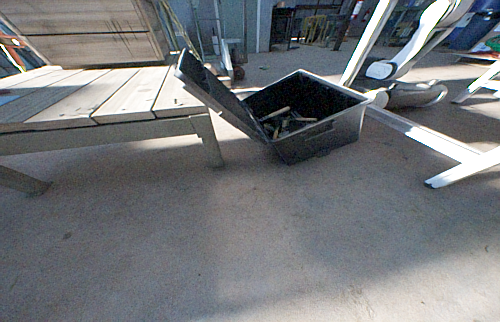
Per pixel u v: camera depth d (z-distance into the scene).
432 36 0.948
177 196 0.661
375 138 0.956
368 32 0.739
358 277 0.440
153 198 0.655
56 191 0.694
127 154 0.885
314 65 2.602
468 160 0.536
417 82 1.789
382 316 0.381
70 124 0.390
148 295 0.419
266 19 3.368
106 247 0.513
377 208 0.600
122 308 0.401
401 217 0.571
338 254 0.484
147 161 0.836
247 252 0.493
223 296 0.415
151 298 0.415
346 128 0.608
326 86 0.683
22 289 0.434
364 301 0.402
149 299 0.413
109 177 0.752
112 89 0.544
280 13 3.513
